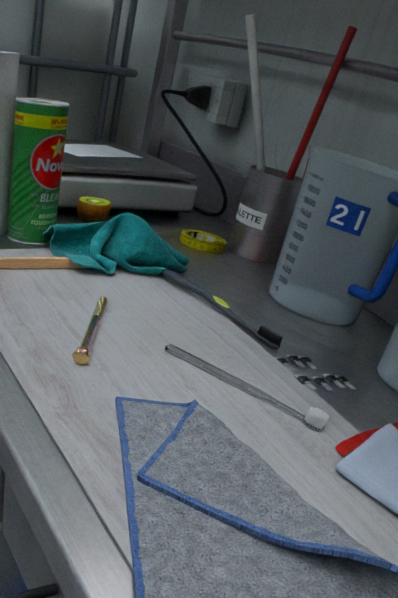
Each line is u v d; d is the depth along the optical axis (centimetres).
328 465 42.6
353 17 61.3
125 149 94.2
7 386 44.2
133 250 63.4
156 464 37.9
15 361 46.5
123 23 107.1
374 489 40.1
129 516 34.5
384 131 63.7
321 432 45.9
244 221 75.6
